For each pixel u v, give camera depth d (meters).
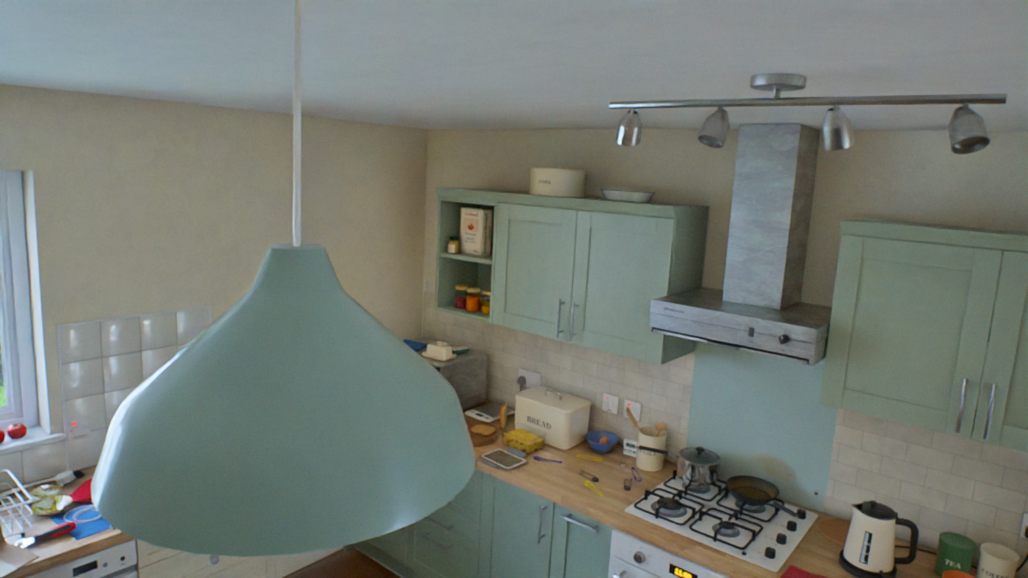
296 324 0.542
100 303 2.575
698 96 1.720
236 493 0.461
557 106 2.173
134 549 2.237
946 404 1.994
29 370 2.521
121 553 2.204
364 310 0.611
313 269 0.571
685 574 2.286
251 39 1.224
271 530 0.460
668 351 2.637
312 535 0.468
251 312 0.550
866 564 2.129
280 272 0.561
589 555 2.610
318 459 0.479
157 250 2.718
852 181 2.401
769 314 2.274
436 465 0.543
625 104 1.562
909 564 2.228
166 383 0.526
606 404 3.151
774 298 2.374
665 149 2.863
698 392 2.860
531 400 3.137
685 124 2.586
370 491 0.492
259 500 0.462
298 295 0.558
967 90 1.348
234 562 2.573
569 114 2.435
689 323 2.358
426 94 2.016
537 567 2.781
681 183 2.831
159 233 2.715
